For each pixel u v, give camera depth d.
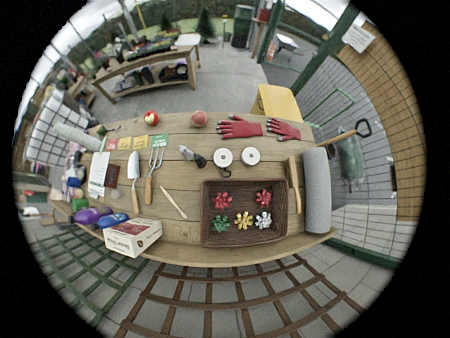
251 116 0.551
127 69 0.919
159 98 1.522
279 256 0.288
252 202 0.449
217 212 0.438
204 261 0.288
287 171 0.468
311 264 0.392
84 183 0.414
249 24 1.330
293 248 0.304
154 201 0.436
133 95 1.544
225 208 0.440
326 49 0.372
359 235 0.383
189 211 0.437
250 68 1.804
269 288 0.276
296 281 0.268
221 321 0.161
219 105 1.515
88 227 0.264
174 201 0.442
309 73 0.689
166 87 1.584
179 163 0.479
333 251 0.406
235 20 1.294
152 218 0.418
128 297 0.172
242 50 2.020
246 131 0.503
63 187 0.373
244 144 0.513
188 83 1.612
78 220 0.194
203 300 0.274
